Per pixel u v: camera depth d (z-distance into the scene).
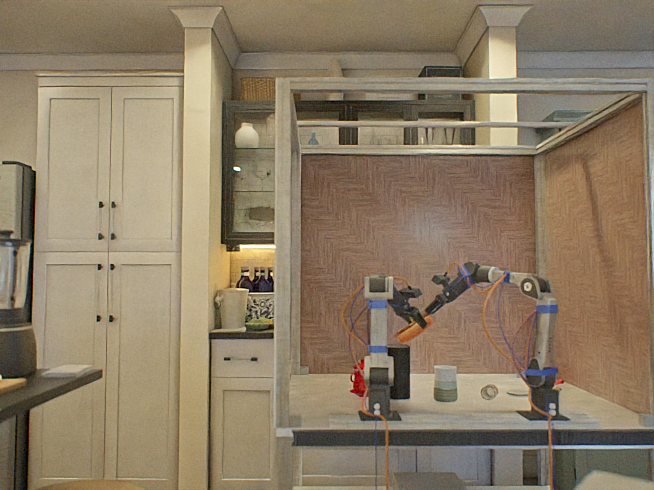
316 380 2.786
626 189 2.200
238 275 3.847
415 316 2.276
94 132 3.302
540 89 1.978
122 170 3.285
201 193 3.220
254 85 3.617
